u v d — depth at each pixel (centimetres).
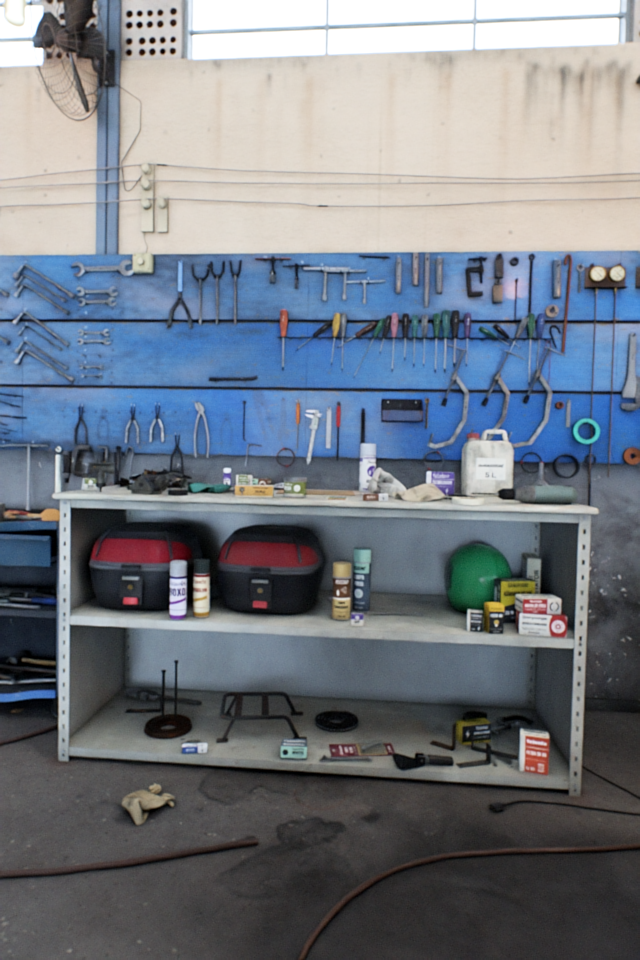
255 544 221.2
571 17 267.7
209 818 185.6
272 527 235.9
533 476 270.0
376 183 266.9
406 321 263.9
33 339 282.5
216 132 277.4
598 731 250.3
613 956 137.4
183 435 277.7
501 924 146.1
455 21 272.1
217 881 158.6
